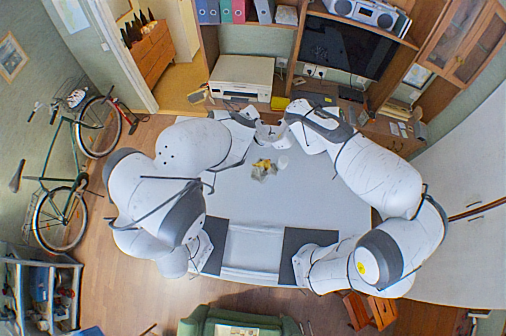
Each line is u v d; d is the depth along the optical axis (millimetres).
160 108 2157
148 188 254
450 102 813
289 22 762
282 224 913
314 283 449
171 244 252
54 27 832
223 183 1009
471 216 567
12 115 677
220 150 364
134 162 274
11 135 696
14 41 460
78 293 1122
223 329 842
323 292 435
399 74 851
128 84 1663
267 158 1074
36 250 903
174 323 1150
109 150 1807
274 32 1060
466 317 351
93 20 914
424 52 615
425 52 612
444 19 403
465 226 596
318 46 987
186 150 285
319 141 514
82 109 1301
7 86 554
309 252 708
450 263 620
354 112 1177
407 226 215
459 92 708
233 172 1037
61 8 698
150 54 1804
